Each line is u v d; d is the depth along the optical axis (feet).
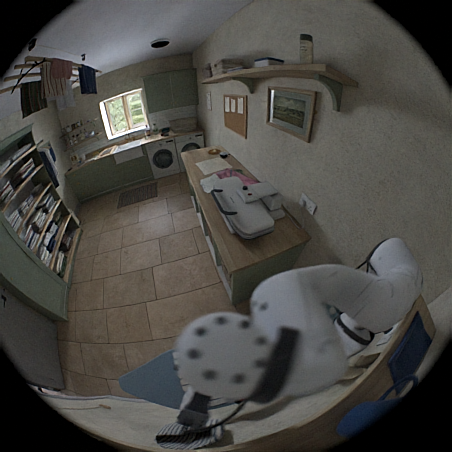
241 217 3.227
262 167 4.732
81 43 1.361
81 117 7.165
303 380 0.192
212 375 0.208
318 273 0.516
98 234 7.406
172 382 1.419
